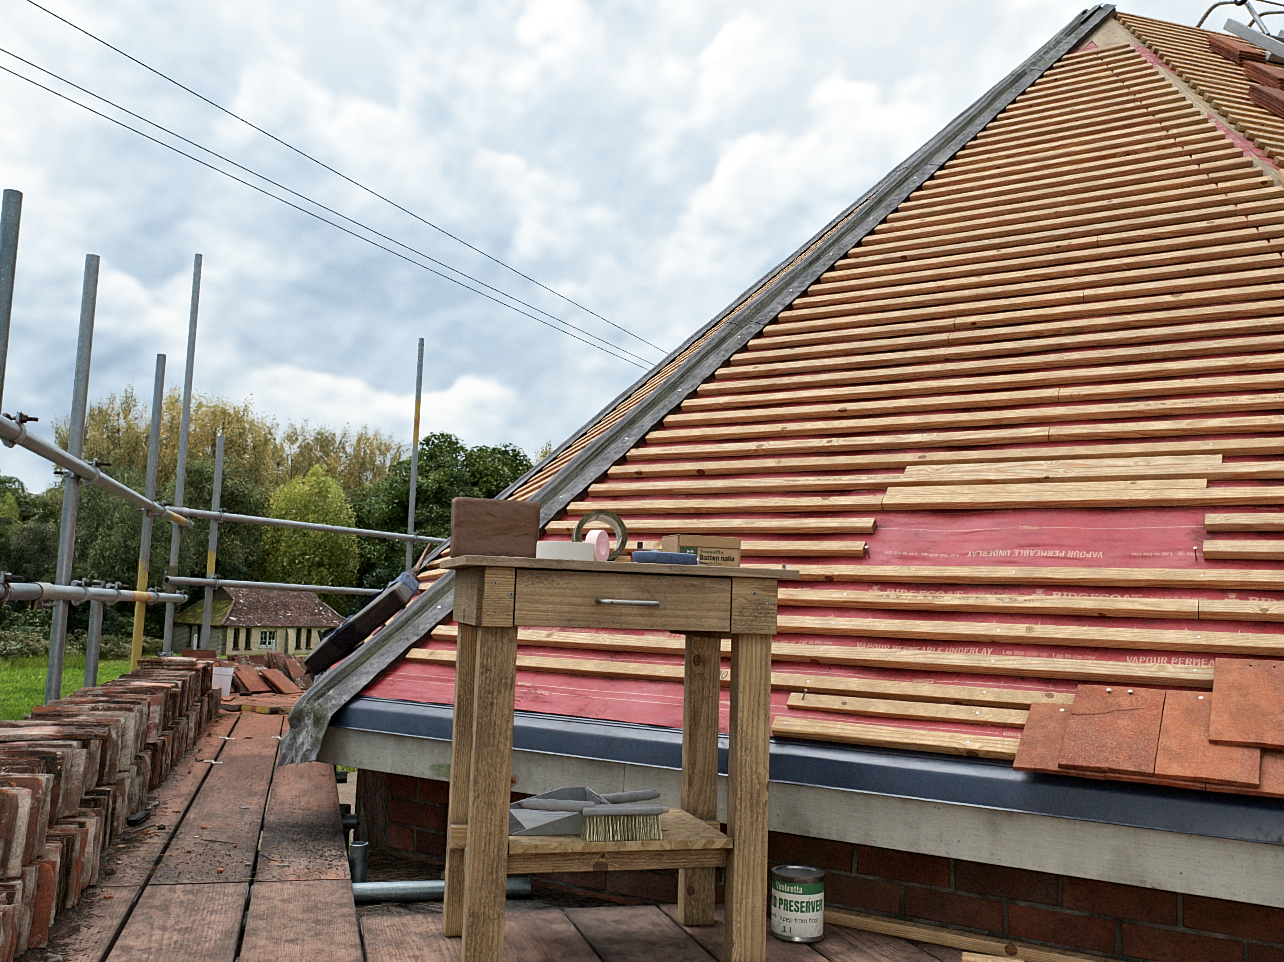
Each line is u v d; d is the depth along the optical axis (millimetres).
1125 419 3041
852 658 2604
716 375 4059
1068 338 3425
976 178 4742
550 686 2926
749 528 3190
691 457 3667
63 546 3961
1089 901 2278
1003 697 2351
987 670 2445
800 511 3203
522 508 2333
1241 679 2152
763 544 3093
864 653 2603
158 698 3800
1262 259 3413
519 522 2329
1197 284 3436
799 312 4236
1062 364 3348
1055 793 2121
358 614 4237
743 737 2146
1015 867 2150
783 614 2868
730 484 3406
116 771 2987
